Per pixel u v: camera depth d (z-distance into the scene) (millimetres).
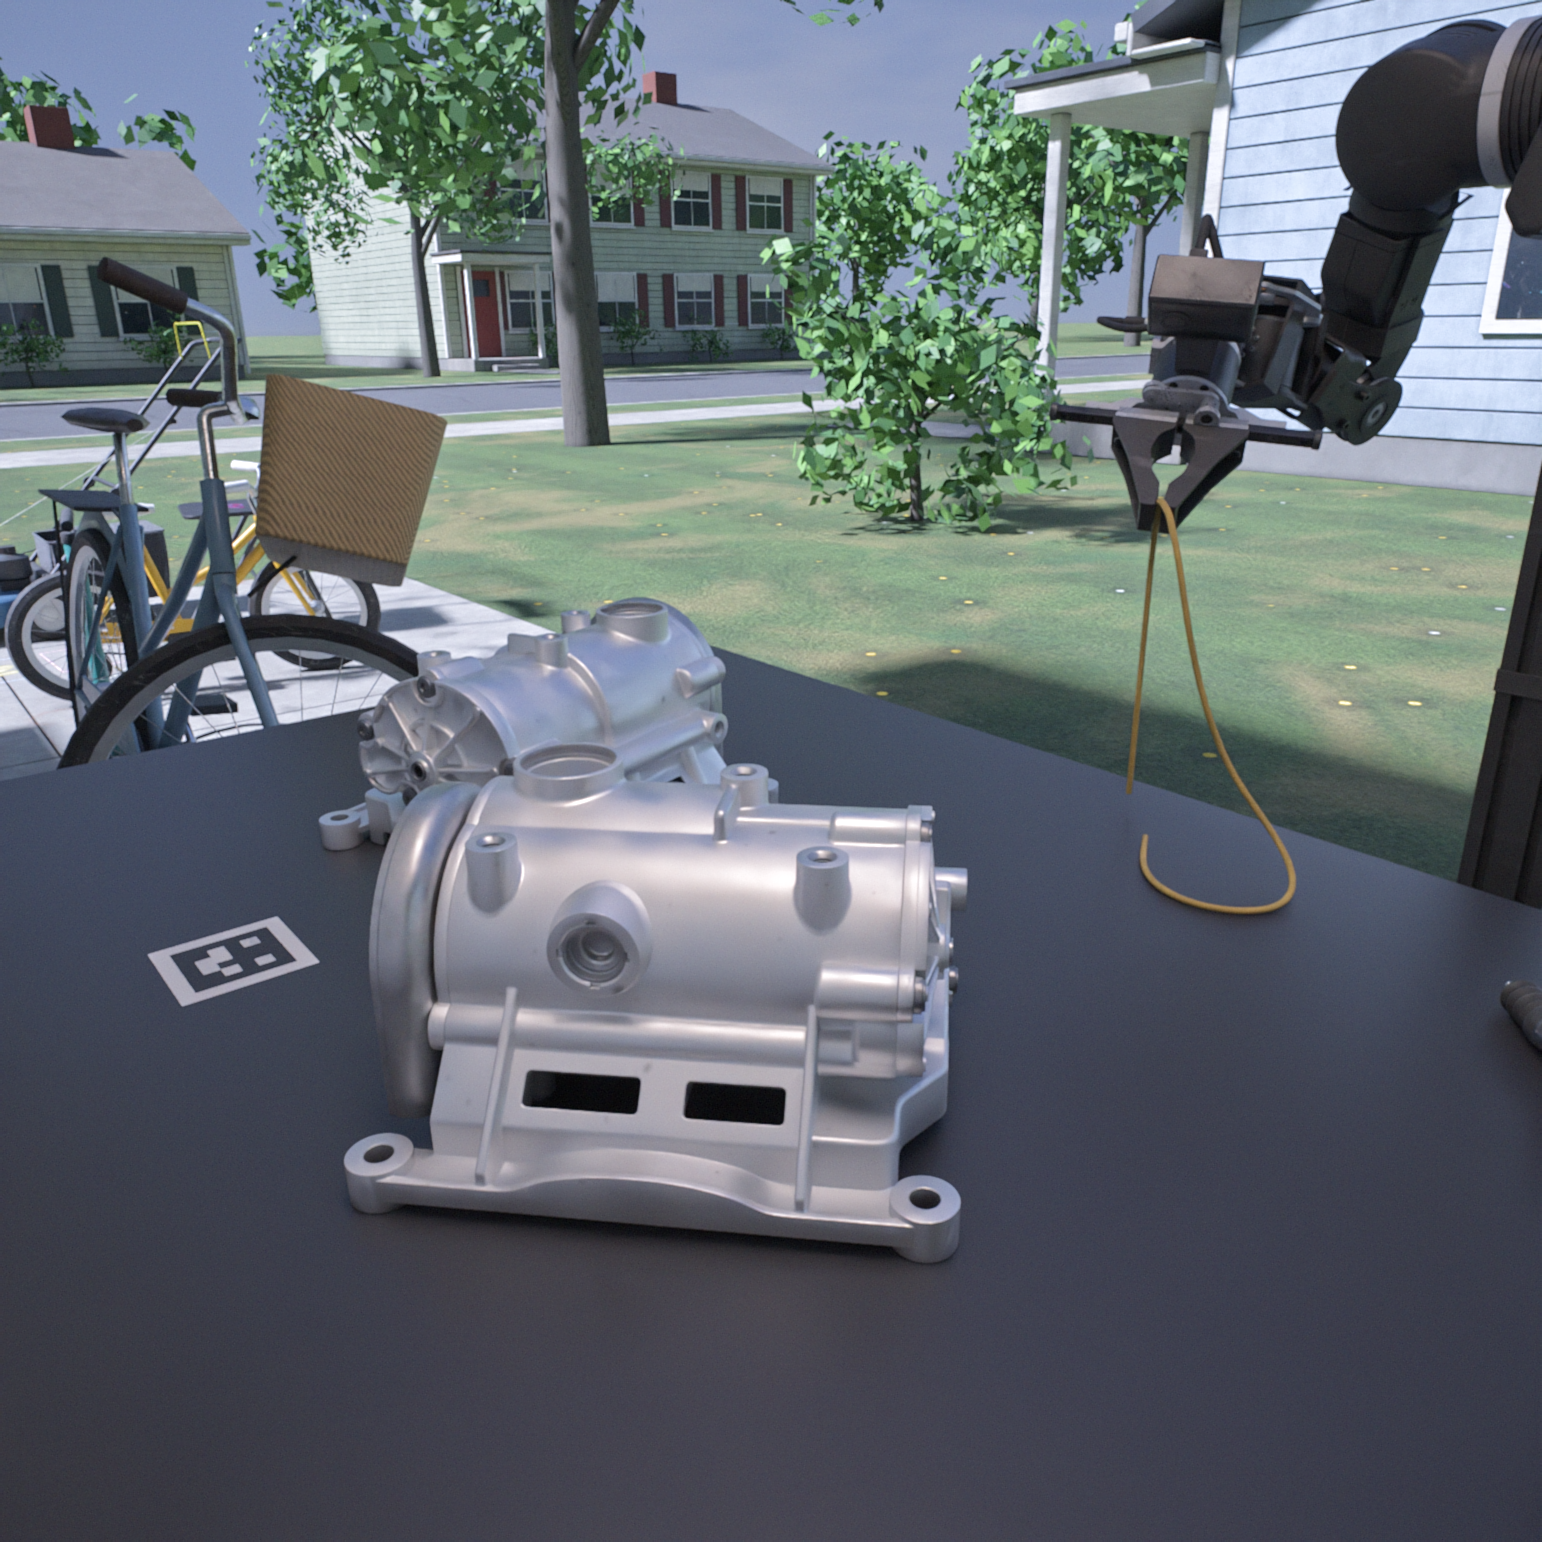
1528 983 612
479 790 571
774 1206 473
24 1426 398
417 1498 372
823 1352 422
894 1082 511
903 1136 507
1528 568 852
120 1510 369
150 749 2332
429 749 767
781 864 508
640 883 508
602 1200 473
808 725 1079
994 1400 403
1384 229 899
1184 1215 484
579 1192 473
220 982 667
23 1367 421
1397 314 938
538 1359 421
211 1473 381
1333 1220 480
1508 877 910
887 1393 406
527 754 574
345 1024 626
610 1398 405
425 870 512
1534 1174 504
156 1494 374
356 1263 466
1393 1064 580
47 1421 400
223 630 1789
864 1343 426
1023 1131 536
